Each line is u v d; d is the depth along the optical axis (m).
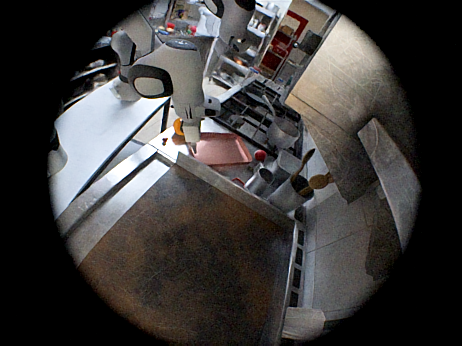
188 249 0.489
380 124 0.228
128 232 0.447
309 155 0.636
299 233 0.607
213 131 0.911
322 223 0.591
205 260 0.489
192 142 0.513
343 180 0.484
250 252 0.563
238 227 0.606
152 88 0.356
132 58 0.371
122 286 0.360
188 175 0.660
